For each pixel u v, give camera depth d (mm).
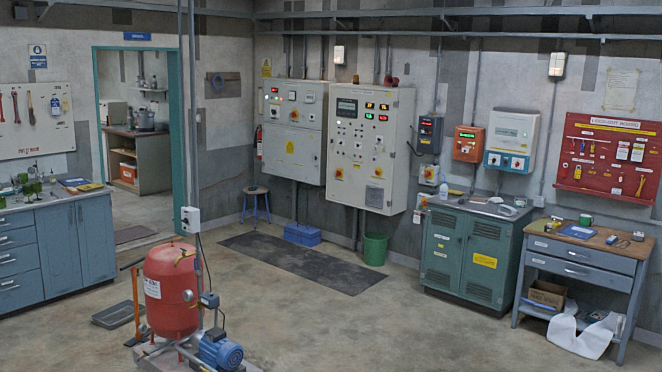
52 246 4047
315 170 5468
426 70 4686
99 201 4291
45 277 4048
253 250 5471
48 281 4073
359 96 4832
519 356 3684
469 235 4185
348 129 4986
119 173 7848
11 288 3820
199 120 5608
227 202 6216
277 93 5631
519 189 4331
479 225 4107
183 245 3302
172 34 5191
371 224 5417
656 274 3767
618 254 3455
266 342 3766
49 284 4084
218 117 5860
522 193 4320
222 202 6153
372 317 4178
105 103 7728
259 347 3698
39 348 3561
